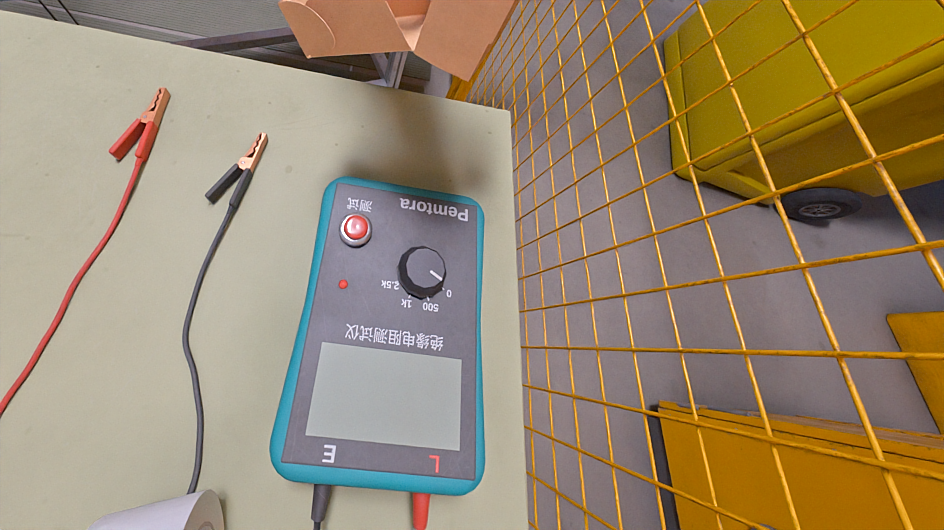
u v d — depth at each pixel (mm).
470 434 208
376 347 220
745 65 1234
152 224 288
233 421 243
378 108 373
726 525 753
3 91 315
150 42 362
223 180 300
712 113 1296
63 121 313
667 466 908
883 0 911
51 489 215
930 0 822
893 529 541
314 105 362
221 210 302
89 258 267
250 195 312
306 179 326
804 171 1213
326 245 241
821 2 1060
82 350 246
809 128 1035
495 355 288
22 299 253
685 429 870
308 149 340
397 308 231
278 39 1189
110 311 258
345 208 255
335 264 237
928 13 818
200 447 231
